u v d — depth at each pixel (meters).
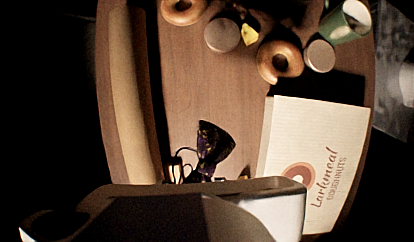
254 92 0.343
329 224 0.322
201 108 0.362
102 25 0.339
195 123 0.371
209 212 0.052
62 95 1.204
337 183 0.297
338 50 0.297
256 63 0.329
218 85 0.348
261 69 0.304
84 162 1.327
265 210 0.097
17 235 1.221
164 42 0.337
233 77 0.341
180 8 0.316
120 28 0.260
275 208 0.098
